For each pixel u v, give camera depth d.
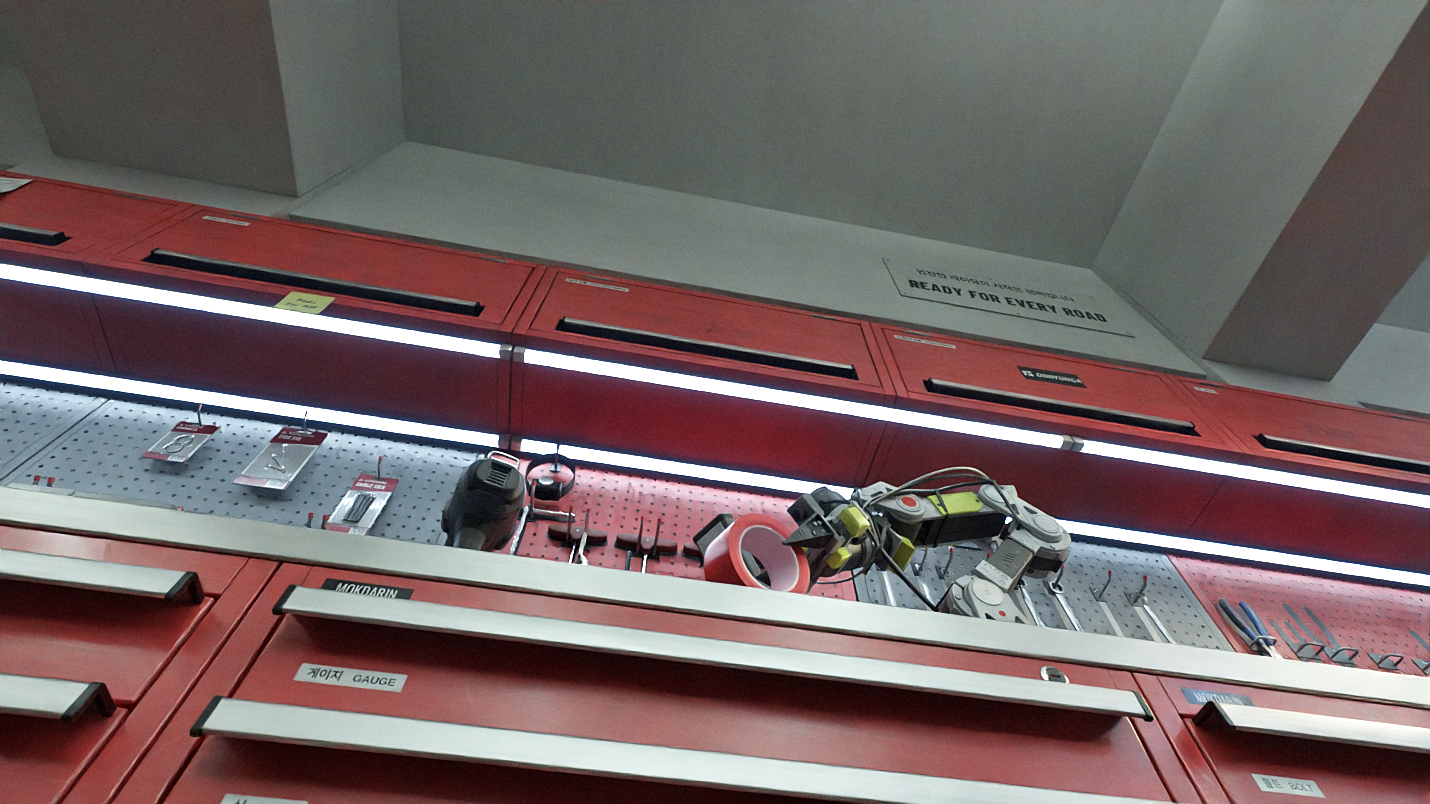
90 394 1.366
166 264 1.330
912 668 0.571
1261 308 2.009
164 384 1.379
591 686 0.539
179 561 0.563
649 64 2.342
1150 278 2.375
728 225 2.365
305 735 0.440
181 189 1.761
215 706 0.444
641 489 1.434
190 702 0.474
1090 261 2.710
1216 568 1.573
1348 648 1.384
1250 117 2.053
